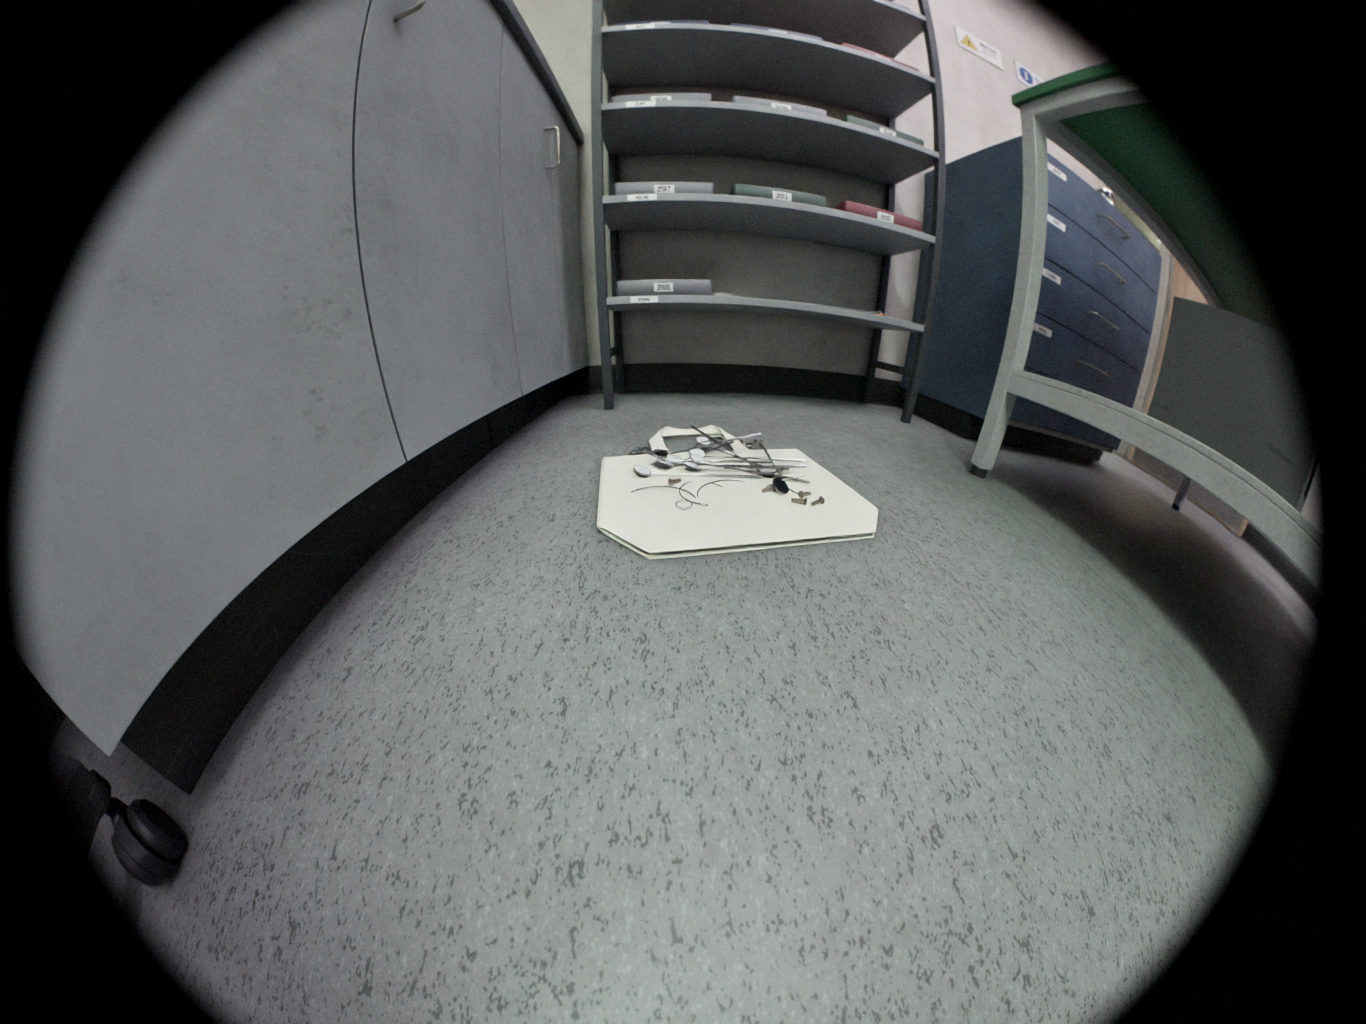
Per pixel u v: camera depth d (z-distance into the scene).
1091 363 0.551
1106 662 0.181
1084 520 0.419
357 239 0.182
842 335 1.022
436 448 0.469
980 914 0.080
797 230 0.761
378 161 0.160
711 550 0.349
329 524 0.279
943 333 0.822
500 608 0.281
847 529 0.367
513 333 0.534
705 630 0.262
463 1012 0.060
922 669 0.217
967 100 0.405
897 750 0.170
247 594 0.181
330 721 0.174
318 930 0.067
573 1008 0.072
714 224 0.781
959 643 0.233
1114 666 0.175
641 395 1.101
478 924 0.098
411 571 0.323
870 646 0.240
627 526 0.376
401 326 0.269
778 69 0.440
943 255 0.719
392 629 0.254
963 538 0.366
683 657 0.241
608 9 0.321
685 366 1.110
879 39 0.305
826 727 0.189
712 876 0.125
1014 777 0.135
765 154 0.666
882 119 0.553
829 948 0.090
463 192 0.300
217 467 0.114
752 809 0.153
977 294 0.643
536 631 0.261
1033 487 0.536
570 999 0.075
